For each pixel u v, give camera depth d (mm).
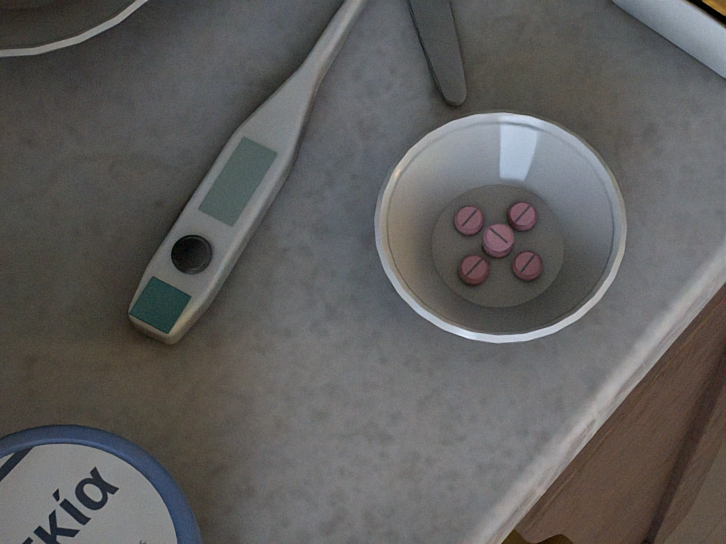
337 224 544
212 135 554
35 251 543
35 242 544
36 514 485
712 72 558
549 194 539
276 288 537
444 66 556
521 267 530
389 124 554
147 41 566
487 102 556
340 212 545
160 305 526
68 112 558
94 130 556
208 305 533
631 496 987
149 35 566
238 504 516
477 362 528
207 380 528
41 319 536
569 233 535
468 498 515
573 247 532
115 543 482
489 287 532
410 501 515
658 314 532
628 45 562
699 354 835
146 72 562
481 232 538
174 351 531
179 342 532
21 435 492
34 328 535
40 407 527
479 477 517
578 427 523
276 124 545
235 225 535
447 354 529
